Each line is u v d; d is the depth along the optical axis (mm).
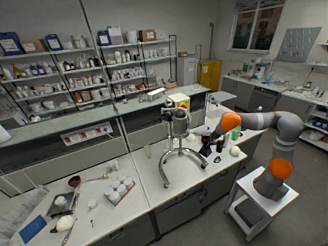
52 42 2845
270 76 3395
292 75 3155
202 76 4674
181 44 4413
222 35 4473
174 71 4778
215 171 1371
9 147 1005
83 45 3105
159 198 1189
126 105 1447
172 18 3918
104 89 3647
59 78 3435
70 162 1392
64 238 973
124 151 1639
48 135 1084
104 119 1227
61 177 1430
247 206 1673
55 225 1027
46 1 2735
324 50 2606
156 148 1713
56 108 3413
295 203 1888
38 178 1323
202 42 4712
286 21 2965
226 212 1804
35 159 1220
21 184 1278
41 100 3491
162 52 4060
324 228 1639
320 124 2619
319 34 2601
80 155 1403
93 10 3104
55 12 2861
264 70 3659
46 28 2916
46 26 2902
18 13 2653
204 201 1705
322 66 2665
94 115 1309
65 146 1285
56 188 1343
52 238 1001
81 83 3346
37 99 3444
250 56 3875
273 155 1098
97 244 1074
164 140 1831
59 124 1213
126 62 3596
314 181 2127
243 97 3783
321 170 2275
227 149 1612
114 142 1511
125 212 1114
